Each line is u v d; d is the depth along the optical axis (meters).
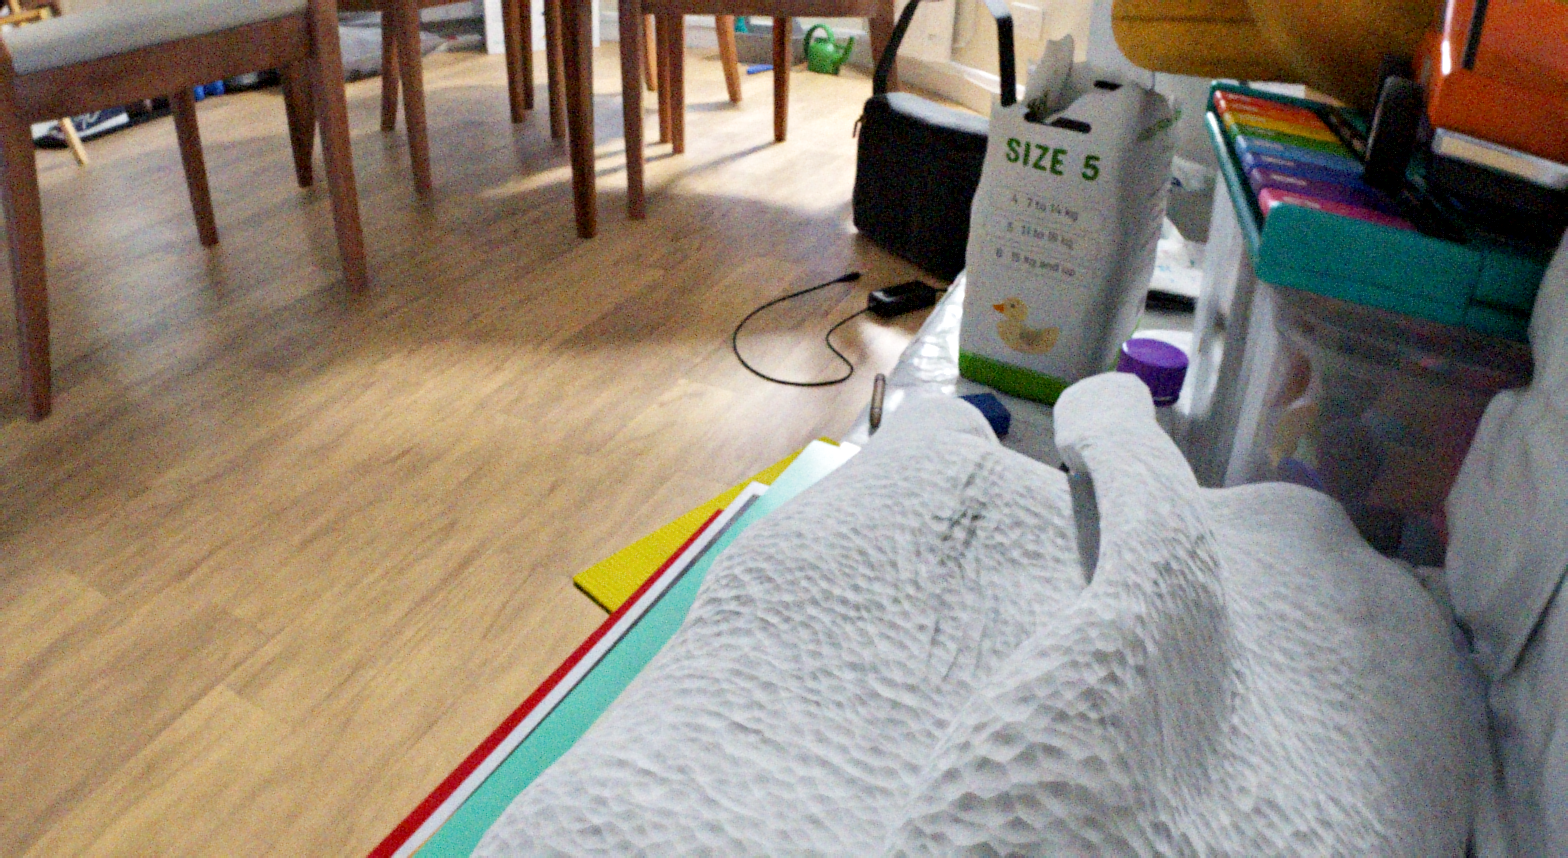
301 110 1.865
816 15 1.544
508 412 1.126
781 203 1.842
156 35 1.017
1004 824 0.139
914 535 0.244
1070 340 0.780
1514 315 0.257
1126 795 0.141
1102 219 0.715
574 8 1.426
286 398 1.145
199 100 2.932
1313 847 0.153
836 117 2.534
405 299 1.414
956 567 0.236
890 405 0.825
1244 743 0.172
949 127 1.402
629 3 1.518
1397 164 0.282
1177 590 0.183
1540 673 0.193
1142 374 0.447
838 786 0.176
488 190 1.900
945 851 0.139
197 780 0.642
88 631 0.766
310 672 0.749
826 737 0.187
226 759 0.662
